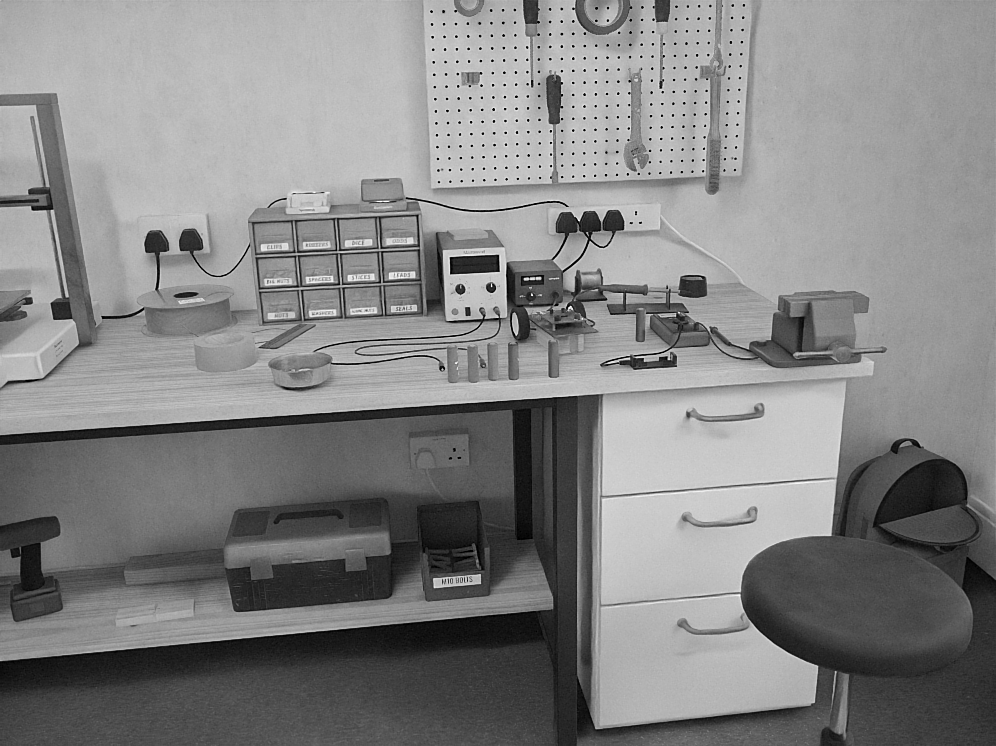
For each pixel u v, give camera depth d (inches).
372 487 91.54
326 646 87.94
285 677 83.63
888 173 88.34
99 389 63.71
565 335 66.82
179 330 75.62
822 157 87.04
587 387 63.05
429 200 83.63
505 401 64.51
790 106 85.17
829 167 87.42
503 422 91.18
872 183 88.45
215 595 83.19
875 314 92.70
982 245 91.88
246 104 79.17
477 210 83.22
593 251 87.02
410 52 79.56
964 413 97.52
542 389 62.68
